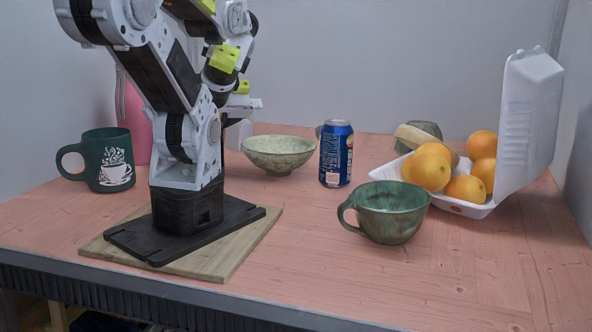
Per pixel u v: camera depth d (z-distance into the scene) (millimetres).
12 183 824
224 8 676
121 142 836
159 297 572
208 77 779
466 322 533
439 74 1164
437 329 520
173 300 567
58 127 908
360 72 1219
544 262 657
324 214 788
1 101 785
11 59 793
